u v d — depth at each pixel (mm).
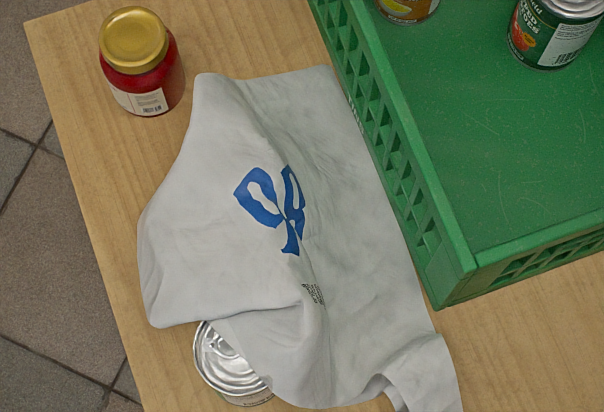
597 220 705
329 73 917
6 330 1640
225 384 735
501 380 841
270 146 782
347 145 897
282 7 943
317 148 883
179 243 753
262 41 932
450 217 706
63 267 1670
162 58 826
